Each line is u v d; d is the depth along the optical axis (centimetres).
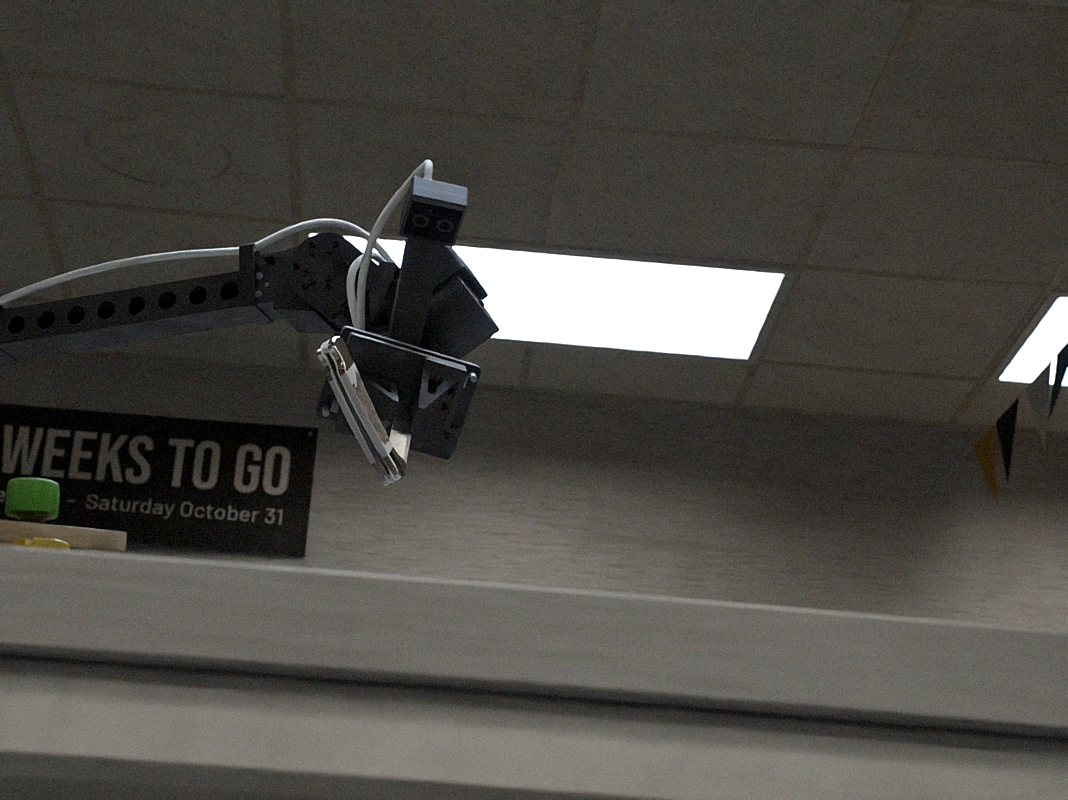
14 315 182.8
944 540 623.3
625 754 74.2
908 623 75.5
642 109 477.6
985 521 626.2
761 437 630.7
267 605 74.2
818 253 537.5
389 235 540.9
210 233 548.7
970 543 623.5
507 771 73.7
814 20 440.7
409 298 165.1
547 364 612.8
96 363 625.1
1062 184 497.9
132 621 73.7
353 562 609.1
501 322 586.2
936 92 463.8
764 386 617.7
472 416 627.0
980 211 512.2
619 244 539.6
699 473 625.5
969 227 520.0
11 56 474.6
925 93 464.4
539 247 542.5
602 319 580.3
